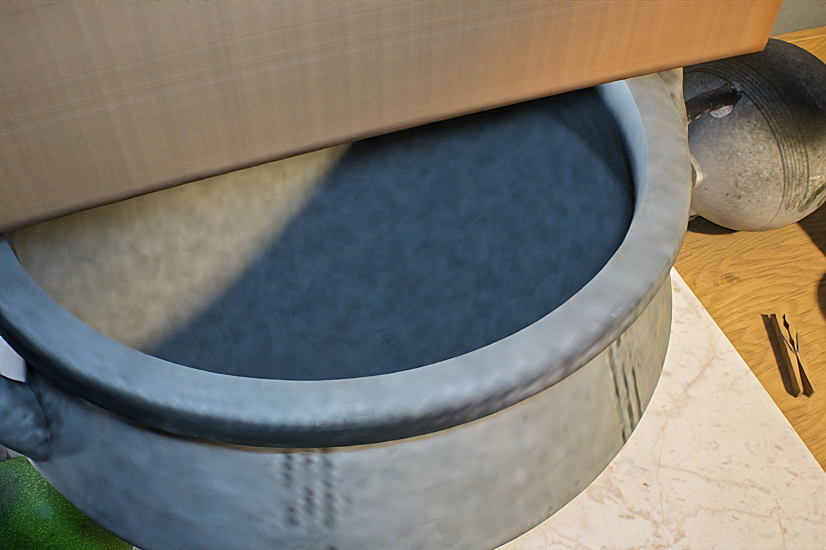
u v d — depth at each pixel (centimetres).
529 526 29.6
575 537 46.8
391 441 25.3
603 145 41.5
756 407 52.7
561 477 29.5
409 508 26.7
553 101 44.1
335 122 23.7
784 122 51.7
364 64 22.4
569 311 25.4
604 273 26.6
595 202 44.5
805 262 61.6
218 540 27.1
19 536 39.6
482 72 24.3
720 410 52.6
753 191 54.5
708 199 57.6
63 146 20.6
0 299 24.7
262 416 22.4
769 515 47.6
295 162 52.4
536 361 24.0
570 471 29.7
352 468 25.4
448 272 52.4
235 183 51.3
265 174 52.0
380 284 54.3
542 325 25.0
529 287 48.2
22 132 19.7
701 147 55.4
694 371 54.7
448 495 27.0
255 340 52.5
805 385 53.5
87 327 24.3
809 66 52.9
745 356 55.6
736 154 53.7
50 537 40.1
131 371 23.2
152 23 18.9
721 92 52.4
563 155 46.3
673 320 57.6
